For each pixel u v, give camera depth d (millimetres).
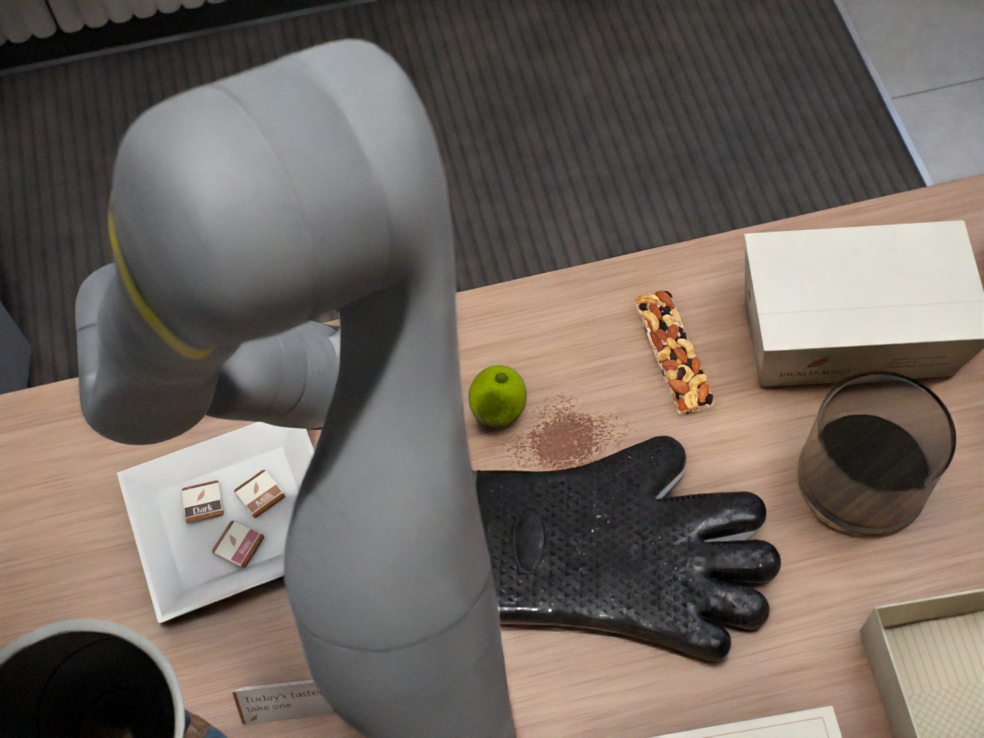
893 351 1131
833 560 1114
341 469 546
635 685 1070
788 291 1144
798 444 1168
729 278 1255
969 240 1162
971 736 1036
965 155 2300
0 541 1154
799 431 1174
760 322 1130
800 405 1187
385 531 538
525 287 1260
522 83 2421
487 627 589
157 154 433
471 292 1260
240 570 1127
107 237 2290
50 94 2453
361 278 470
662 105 2382
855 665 1070
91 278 748
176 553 1137
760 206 2266
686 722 1054
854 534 1119
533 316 1244
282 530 1144
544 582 1088
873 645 1053
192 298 450
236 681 1085
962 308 1128
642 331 1231
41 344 2189
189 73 2465
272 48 2487
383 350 523
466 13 2511
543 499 1124
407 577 543
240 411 822
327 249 450
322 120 447
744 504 1115
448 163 2339
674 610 1072
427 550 542
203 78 2458
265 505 1150
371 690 573
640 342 1225
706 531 1107
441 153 2350
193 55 2486
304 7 2530
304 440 1170
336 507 546
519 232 2260
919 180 2278
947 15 2457
